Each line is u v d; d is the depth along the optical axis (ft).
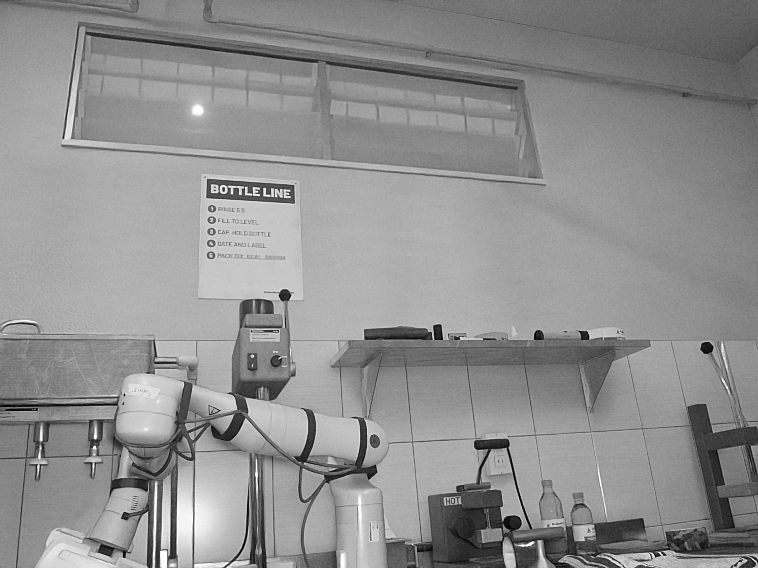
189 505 5.122
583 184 7.632
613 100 8.333
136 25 6.614
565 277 7.053
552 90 8.062
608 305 7.088
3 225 5.482
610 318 7.032
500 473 5.882
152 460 3.641
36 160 5.778
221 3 7.040
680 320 7.322
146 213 5.908
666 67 8.922
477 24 8.100
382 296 6.311
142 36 6.653
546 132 7.762
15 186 5.635
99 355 4.365
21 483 4.823
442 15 7.974
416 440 5.880
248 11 7.108
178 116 12.073
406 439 5.855
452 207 6.943
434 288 6.514
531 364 6.479
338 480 3.916
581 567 4.703
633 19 8.403
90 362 4.331
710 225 8.032
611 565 4.392
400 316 6.290
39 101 5.992
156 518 4.757
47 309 5.342
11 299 5.283
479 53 7.919
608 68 8.541
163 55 6.928
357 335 6.086
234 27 6.970
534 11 8.146
